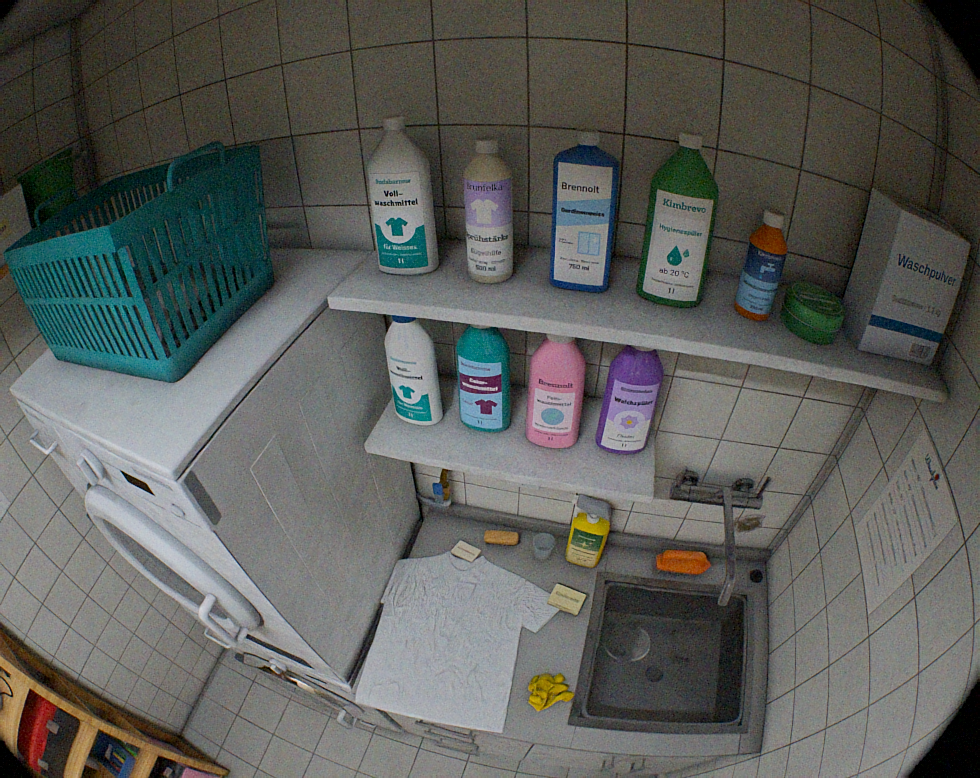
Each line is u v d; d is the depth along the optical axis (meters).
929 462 0.497
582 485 0.804
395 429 0.930
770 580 1.076
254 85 0.733
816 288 0.589
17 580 0.782
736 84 0.533
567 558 1.226
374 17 0.613
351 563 0.963
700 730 0.805
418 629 1.094
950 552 0.373
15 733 0.347
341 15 0.618
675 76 0.561
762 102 0.534
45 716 0.561
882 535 0.601
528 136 0.694
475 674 0.995
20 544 0.822
